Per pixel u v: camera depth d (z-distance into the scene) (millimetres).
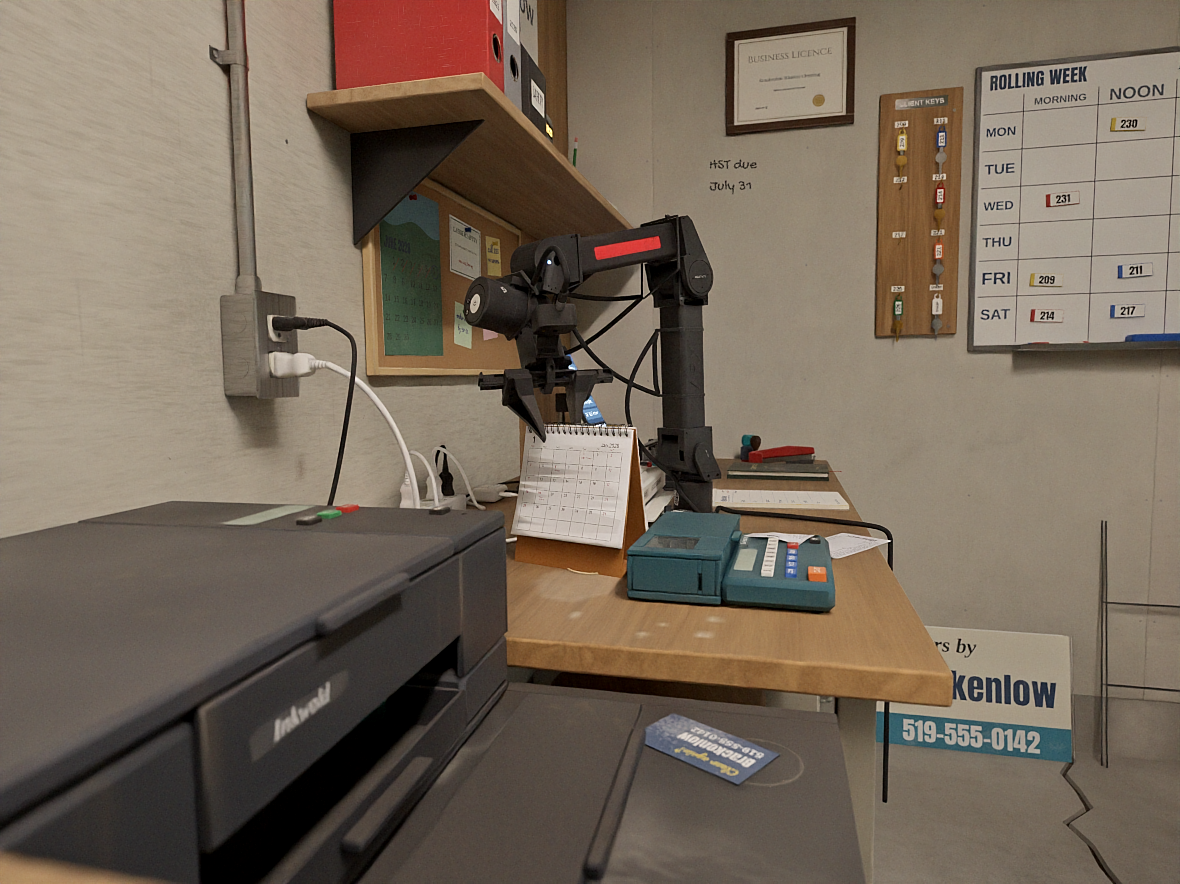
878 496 1940
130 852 233
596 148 2051
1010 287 1812
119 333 667
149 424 700
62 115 612
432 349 1242
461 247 1352
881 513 1941
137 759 237
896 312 1859
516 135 1033
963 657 1899
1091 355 1791
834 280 1923
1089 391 1798
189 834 258
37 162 592
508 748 400
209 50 767
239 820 283
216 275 781
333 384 989
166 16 715
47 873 93
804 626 652
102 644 293
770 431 1995
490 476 1536
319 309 957
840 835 404
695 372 1112
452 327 1319
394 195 1007
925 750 1887
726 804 434
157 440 709
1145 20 1708
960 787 1717
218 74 781
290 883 311
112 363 660
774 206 1946
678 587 714
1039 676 1852
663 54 1985
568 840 320
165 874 247
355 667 364
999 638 1882
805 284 1942
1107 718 1794
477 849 314
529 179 1262
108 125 654
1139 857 1462
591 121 2048
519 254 956
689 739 510
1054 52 1759
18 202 577
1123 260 1747
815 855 387
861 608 700
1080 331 1782
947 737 1891
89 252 637
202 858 366
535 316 857
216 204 780
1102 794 1682
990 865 1444
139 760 238
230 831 278
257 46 839
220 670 272
